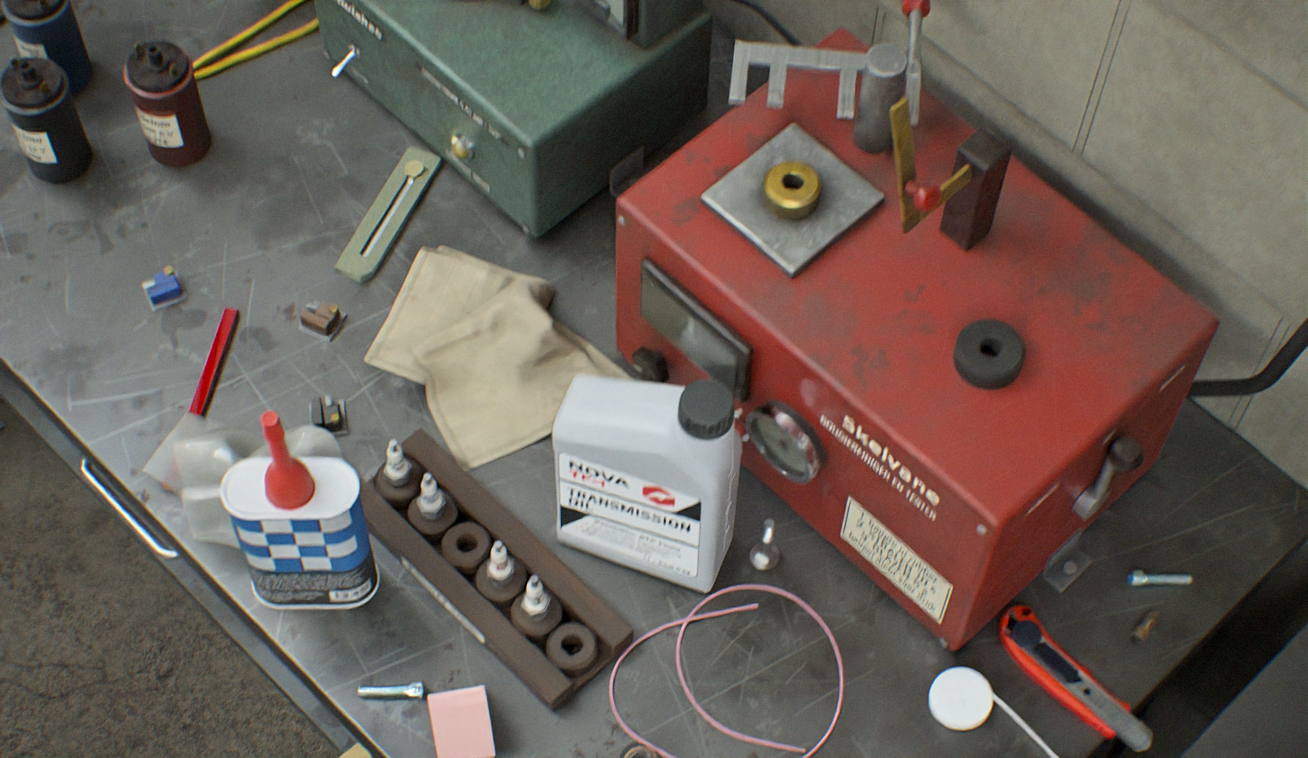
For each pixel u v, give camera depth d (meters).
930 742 1.698
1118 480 1.746
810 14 1.941
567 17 1.867
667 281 1.667
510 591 1.727
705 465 1.584
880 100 1.630
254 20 2.048
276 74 2.016
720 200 1.649
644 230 1.656
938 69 1.845
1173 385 1.649
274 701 2.655
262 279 1.900
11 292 1.886
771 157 1.671
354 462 1.810
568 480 1.669
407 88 1.917
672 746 1.690
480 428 1.827
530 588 1.676
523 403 1.841
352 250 1.908
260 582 1.707
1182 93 1.623
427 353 1.838
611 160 1.919
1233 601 1.768
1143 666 1.736
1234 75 1.566
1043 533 1.661
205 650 2.687
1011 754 1.695
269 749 2.623
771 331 1.607
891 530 1.665
